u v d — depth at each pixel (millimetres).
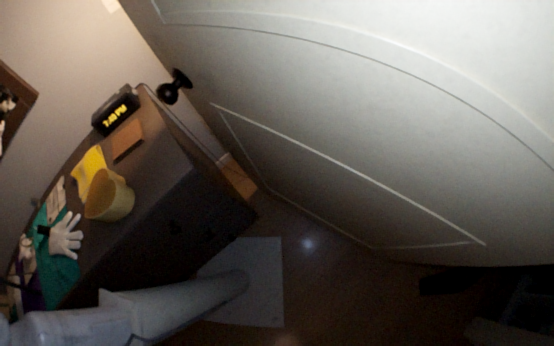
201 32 211
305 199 700
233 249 1092
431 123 138
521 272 597
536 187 83
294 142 339
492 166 116
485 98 83
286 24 141
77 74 417
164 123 476
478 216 175
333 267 970
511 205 120
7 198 365
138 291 362
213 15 170
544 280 399
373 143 215
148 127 483
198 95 417
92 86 481
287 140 348
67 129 489
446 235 271
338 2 104
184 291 487
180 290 478
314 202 658
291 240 1071
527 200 98
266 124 349
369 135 208
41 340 97
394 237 465
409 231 366
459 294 723
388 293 848
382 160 231
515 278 603
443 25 73
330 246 1019
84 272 343
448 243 289
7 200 367
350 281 921
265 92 260
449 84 98
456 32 71
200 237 698
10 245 417
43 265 371
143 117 506
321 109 223
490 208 150
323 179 419
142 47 525
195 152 727
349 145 251
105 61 464
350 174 313
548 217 80
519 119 70
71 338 144
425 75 107
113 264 421
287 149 394
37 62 290
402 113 152
